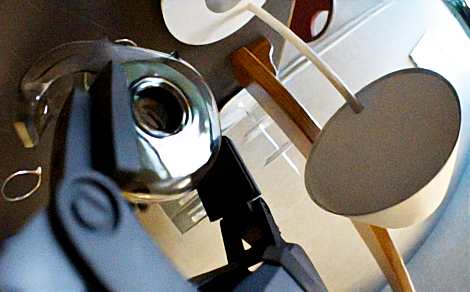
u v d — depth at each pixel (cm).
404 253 80.2
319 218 88.8
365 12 87.0
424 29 80.4
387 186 10.7
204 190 10.4
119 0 11.8
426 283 52.7
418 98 11.3
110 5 11.6
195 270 94.4
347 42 89.5
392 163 11.4
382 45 86.5
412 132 10.7
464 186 67.1
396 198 9.4
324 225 88.3
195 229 95.1
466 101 73.5
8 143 11.1
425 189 7.4
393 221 11.3
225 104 61.3
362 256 84.5
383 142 13.6
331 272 86.3
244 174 9.6
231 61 39.4
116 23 14.0
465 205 58.1
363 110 19.4
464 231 48.1
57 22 8.5
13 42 5.7
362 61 88.3
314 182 19.8
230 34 30.1
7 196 14.1
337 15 90.4
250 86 42.0
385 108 15.6
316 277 6.4
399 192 9.4
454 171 75.9
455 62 75.0
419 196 7.9
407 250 80.0
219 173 10.2
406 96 13.1
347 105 23.7
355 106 21.1
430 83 10.2
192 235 95.2
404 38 83.9
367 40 87.9
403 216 10.2
